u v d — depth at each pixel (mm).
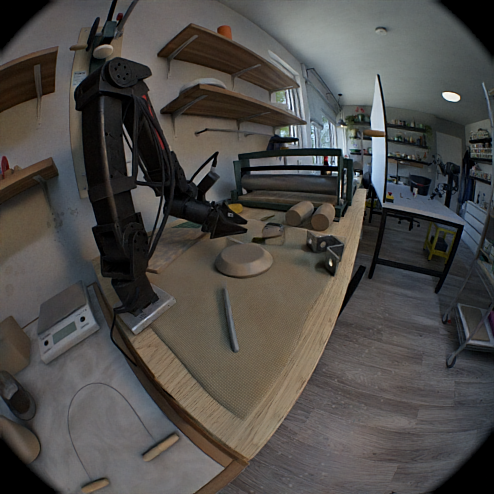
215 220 367
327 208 497
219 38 403
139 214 247
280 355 186
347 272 311
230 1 428
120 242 206
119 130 183
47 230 346
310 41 933
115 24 147
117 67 121
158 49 417
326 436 461
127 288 223
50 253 364
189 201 397
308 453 399
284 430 543
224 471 94
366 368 744
